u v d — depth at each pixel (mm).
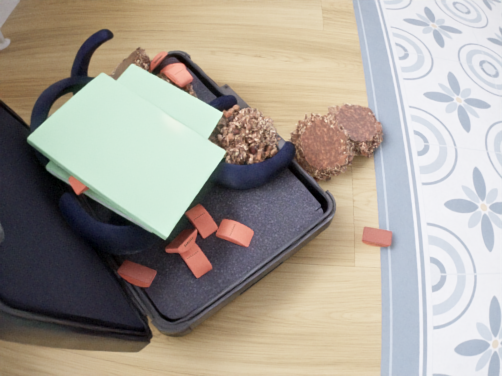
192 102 652
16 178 472
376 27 966
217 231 607
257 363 587
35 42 965
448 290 633
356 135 748
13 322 254
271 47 922
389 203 719
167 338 606
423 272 652
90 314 401
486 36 981
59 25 995
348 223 702
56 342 318
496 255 660
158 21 979
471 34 978
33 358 576
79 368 575
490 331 588
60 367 573
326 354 591
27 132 659
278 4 1009
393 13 1002
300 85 862
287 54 910
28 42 968
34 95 864
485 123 815
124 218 578
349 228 697
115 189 516
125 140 561
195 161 587
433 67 898
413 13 1007
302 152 740
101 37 623
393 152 774
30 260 362
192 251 584
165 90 645
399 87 861
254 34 946
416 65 899
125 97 602
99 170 521
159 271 584
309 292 642
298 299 637
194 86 761
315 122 711
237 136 654
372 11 1001
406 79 874
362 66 894
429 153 773
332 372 576
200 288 572
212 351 596
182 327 534
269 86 860
